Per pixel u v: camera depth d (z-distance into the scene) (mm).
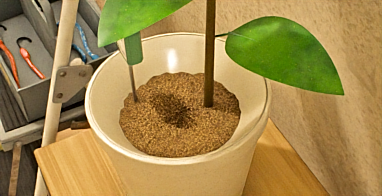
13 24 1325
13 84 1094
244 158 719
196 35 795
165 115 755
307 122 893
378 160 755
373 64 697
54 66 1019
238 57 631
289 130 958
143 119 750
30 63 1228
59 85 1032
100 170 881
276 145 896
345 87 768
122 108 768
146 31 1511
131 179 726
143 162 667
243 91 760
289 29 642
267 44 638
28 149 1394
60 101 1054
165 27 1360
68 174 879
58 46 996
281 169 867
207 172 689
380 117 720
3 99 1184
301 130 920
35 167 1360
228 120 746
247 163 744
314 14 776
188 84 789
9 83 1166
